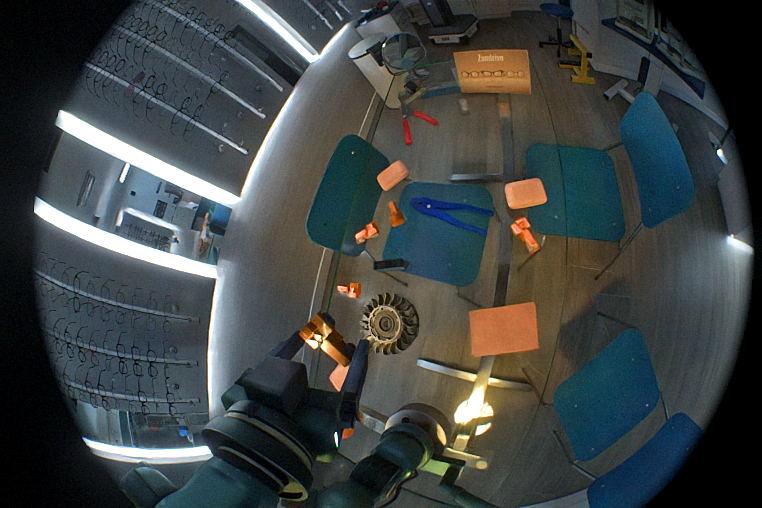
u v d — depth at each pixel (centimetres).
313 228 64.8
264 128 96.9
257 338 114.5
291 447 7.5
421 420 37.0
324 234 67.6
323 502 14.2
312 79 124.4
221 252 93.9
